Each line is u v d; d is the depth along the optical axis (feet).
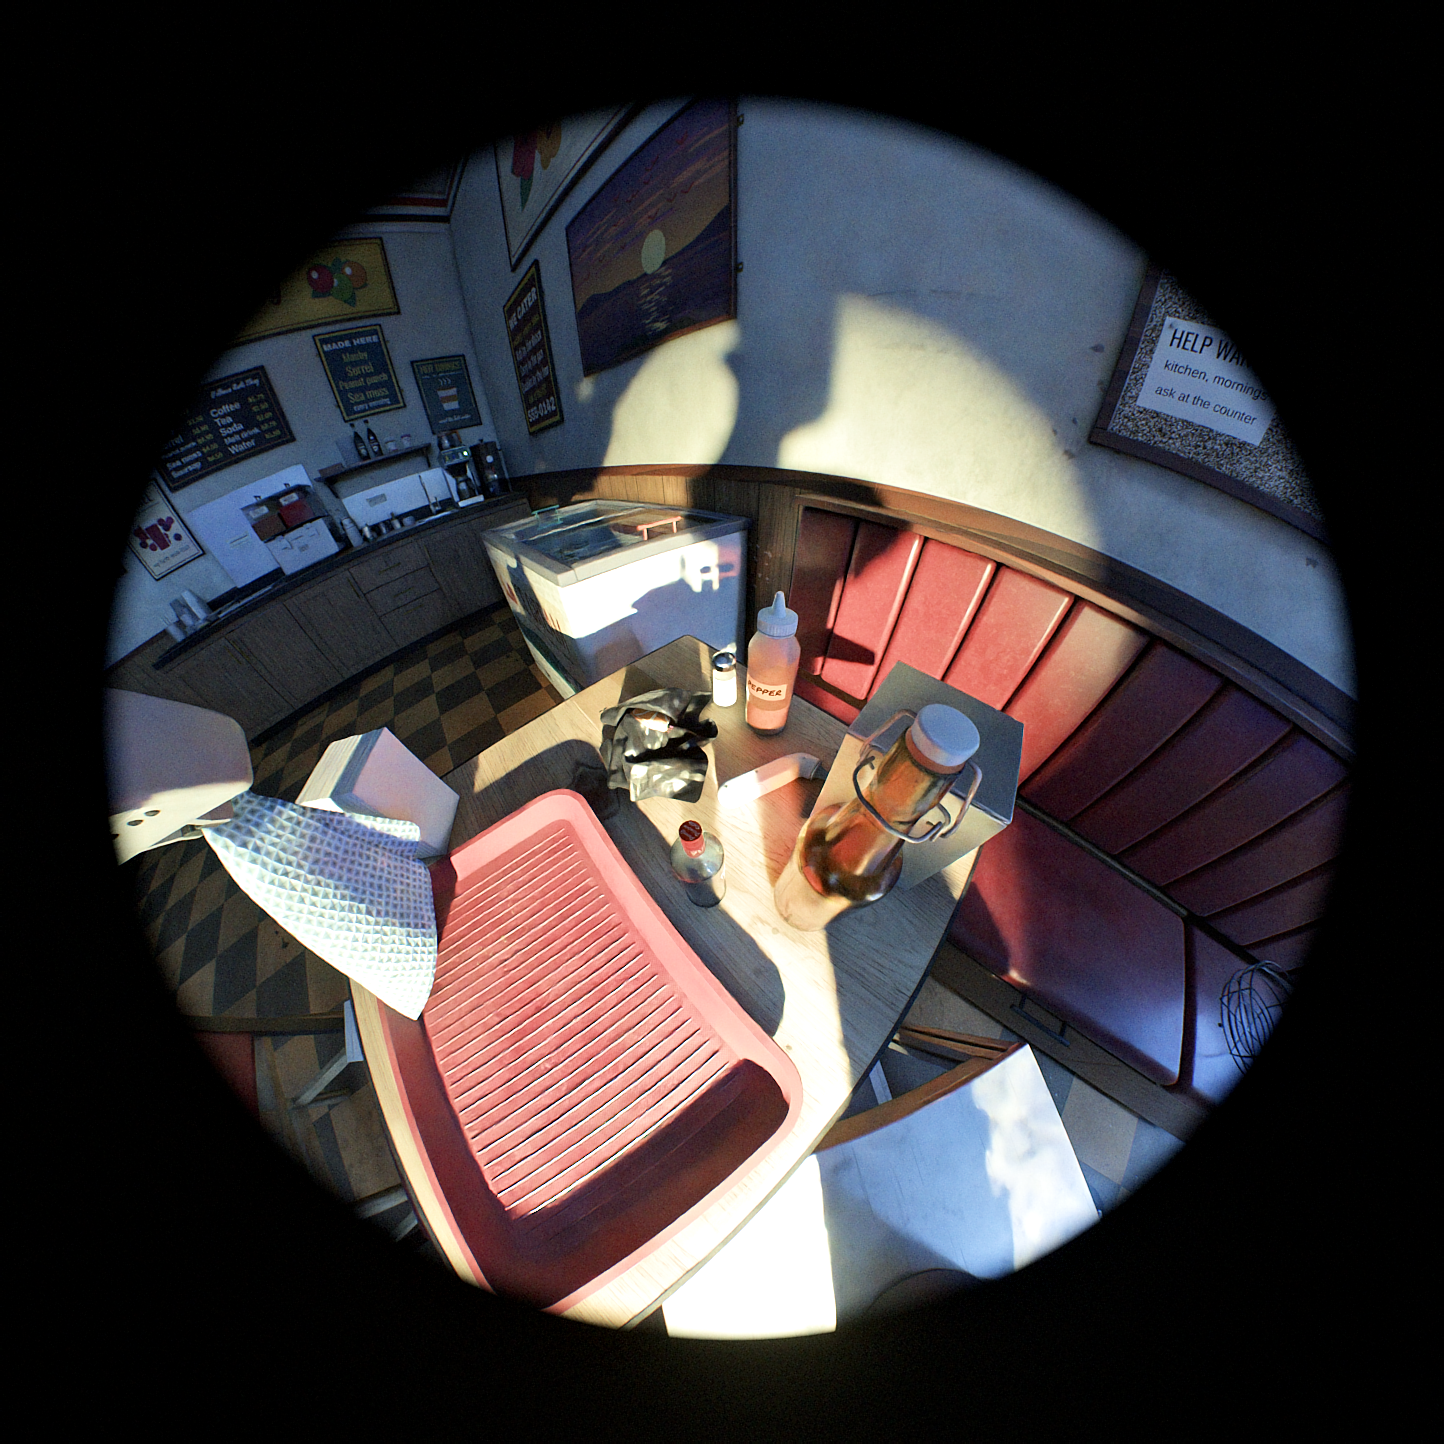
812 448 2.229
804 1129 0.491
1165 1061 0.687
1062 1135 0.412
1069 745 1.699
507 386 4.787
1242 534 0.645
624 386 3.018
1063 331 0.773
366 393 3.774
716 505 3.297
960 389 1.317
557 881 0.956
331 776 0.670
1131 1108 0.953
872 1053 0.612
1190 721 1.064
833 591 2.560
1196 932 1.111
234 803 0.324
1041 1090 0.531
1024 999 1.253
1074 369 0.856
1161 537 0.979
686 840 0.588
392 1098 0.413
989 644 1.858
